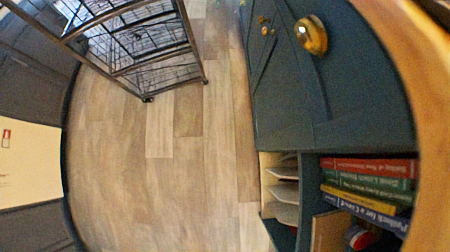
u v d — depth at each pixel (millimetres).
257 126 784
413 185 111
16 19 265
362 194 200
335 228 277
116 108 983
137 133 949
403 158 129
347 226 276
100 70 500
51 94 743
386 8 55
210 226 835
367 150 147
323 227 279
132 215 839
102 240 778
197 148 932
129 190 874
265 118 610
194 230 828
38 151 614
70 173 884
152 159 917
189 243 806
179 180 893
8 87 379
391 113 98
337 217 283
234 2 1206
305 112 268
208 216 849
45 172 640
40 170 601
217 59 1053
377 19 69
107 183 879
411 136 78
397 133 92
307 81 248
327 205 310
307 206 311
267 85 542
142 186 882
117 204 851
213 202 868
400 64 66
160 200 866
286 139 371
